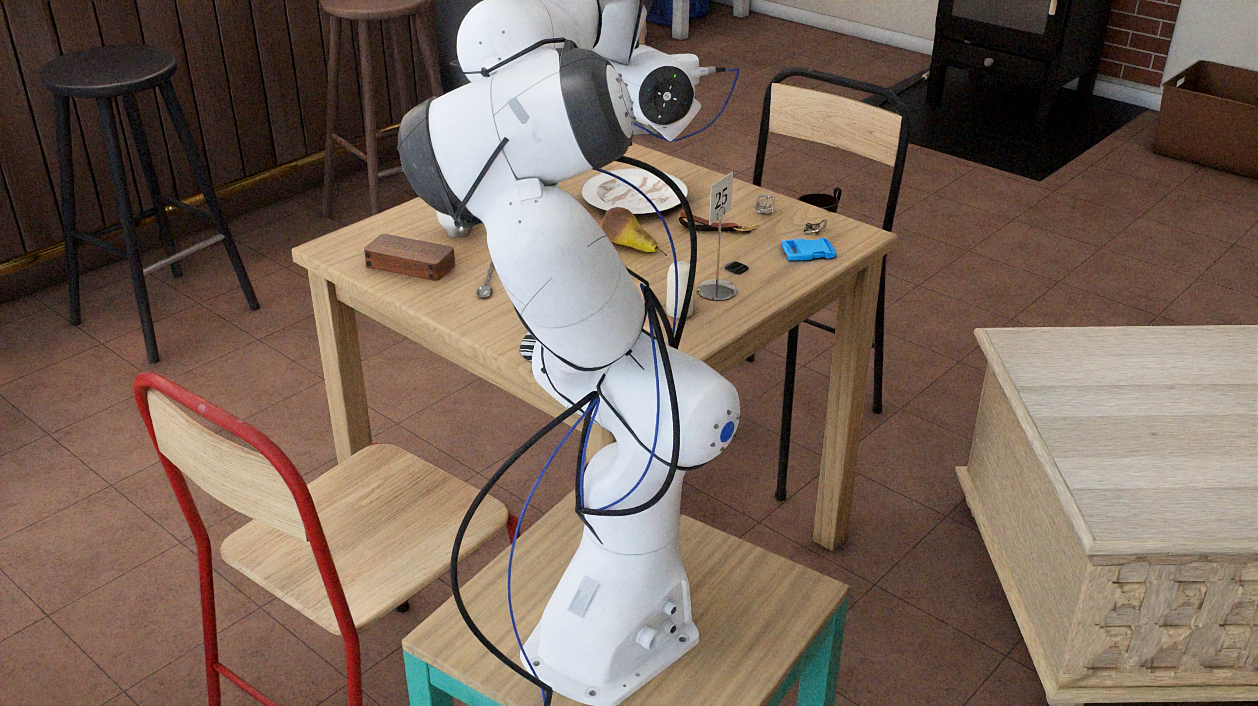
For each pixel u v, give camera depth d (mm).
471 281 2142
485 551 2667
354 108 4250
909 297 3615
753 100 4985
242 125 3941
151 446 2989
